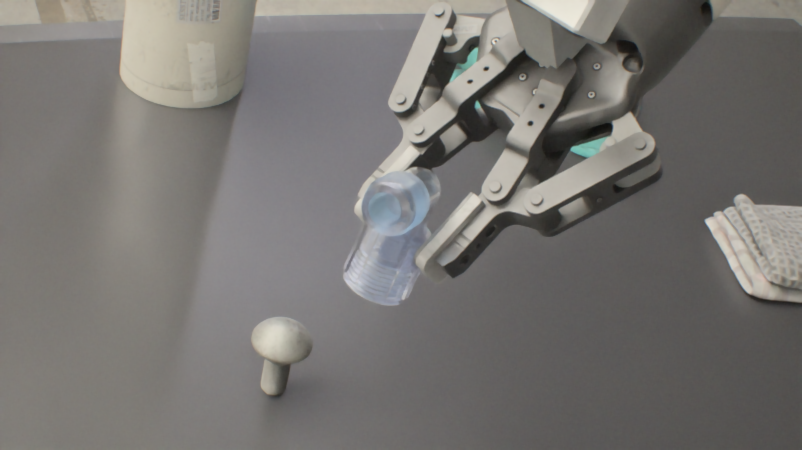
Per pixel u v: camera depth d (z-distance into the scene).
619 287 0.739
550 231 0.479
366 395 0.620
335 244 0.715
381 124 0.833
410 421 0.611
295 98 0.838
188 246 0.686
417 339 0.663
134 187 0.719
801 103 1.009
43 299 0.625
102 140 0.751
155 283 0.654
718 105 0.968
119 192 0.712
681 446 0.635
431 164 0.508
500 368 0.657
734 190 0.864
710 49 1.054
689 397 0.669
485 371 0.653
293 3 2.702
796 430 0.663
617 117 0.475
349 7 2.741
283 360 0.574
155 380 0.596
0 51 0.811
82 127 0.758
